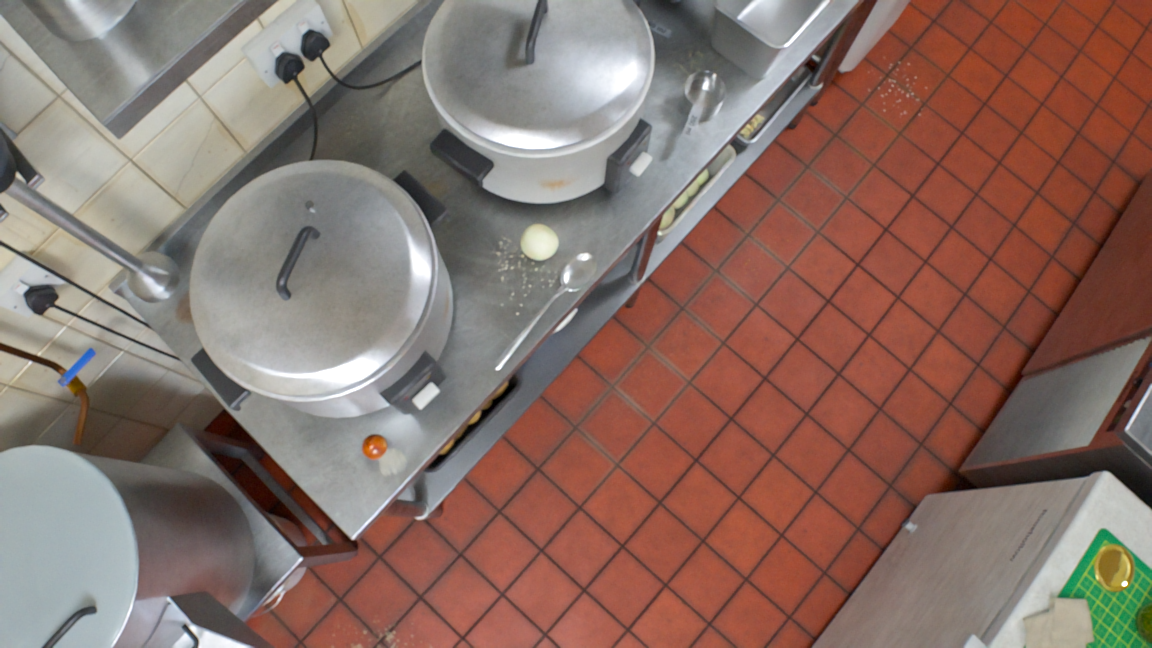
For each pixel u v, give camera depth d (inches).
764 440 87.22
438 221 47.85
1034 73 101.54
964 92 100.40
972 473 79.53
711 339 90.46
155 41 30.59
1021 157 97.78
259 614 73.62
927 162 97.30
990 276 93.03
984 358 90.12
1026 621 49.93
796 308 91.62
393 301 43.27
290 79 50.51
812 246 93.85
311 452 51.52
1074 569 51.39
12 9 31.14
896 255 93.65
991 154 97.84
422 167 57.46
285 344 42.31
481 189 57.00
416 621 81.39
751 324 91.01
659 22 61.27
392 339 43.06
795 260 93.38
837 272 92.94
